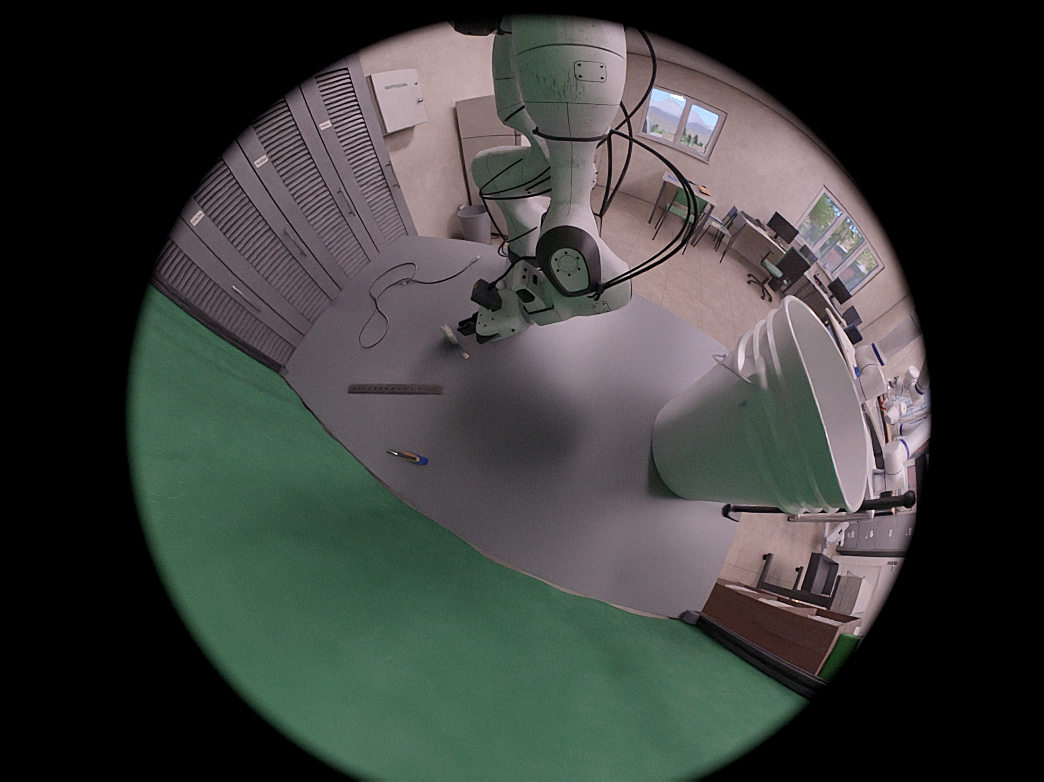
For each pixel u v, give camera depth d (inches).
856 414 3.91
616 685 4.54
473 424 18.23
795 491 4.86
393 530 10.69
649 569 14.49
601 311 12.84
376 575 6.24
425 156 33.15
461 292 22.83
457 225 65.46
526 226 14.13
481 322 15.78
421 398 18.92
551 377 19.50
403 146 25.64
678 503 16.12
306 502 7.13
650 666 5.73
